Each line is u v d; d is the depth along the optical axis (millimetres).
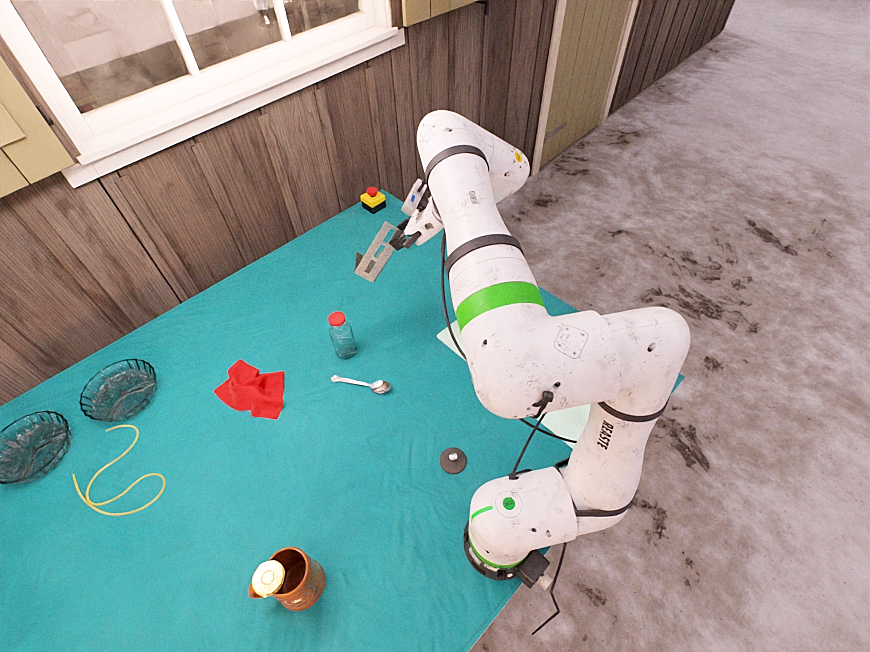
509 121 2825
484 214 687
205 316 1491
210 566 1022
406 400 1271
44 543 1064
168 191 1546
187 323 1474
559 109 3210
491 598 966
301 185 1934
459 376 1315
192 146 1522
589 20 2904
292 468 1159
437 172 742
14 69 1107
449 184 723
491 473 1134
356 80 1867
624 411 665
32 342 1476
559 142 3473
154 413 1271
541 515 832
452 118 771
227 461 1176
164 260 1660
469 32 2195
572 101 3287
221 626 950
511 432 1201
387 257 1129
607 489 788
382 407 1260
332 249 1677
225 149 1615
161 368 1366
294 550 927
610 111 3883
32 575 1022
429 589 980
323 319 1467
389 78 1985
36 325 1459
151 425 1248
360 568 1010
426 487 1118
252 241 1898
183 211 1619
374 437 1205
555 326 594
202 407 1278
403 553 1026
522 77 2700
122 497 1126
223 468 1164
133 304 1660
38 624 962
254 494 1120
